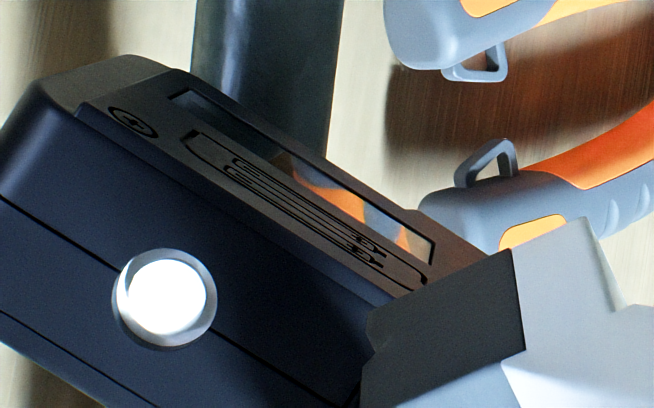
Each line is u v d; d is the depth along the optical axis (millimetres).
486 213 276
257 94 185
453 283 87
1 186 129
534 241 87
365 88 293
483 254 175
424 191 304
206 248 130
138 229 129
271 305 130
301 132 189
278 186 143
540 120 325
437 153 306
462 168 284
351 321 131
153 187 129
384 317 86
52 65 250
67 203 129
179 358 130
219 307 130
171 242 129
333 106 288
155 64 170
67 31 252
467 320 81
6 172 129
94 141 129
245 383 130
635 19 343
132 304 131
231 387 130
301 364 131
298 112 187
